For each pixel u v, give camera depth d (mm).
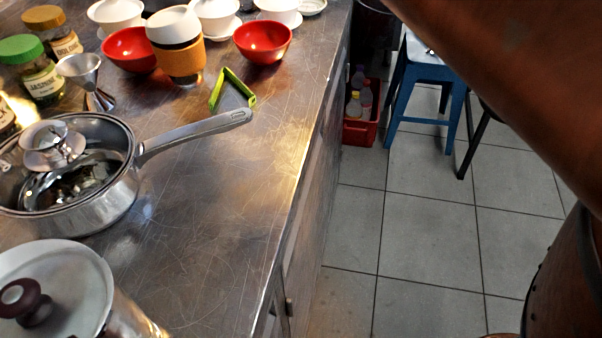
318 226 963
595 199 110
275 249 482
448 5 129
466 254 1470
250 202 528
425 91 2141
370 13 2023
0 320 238
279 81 713
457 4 126
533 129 121
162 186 537
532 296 400
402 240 1495
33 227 431
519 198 1669
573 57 102
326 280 1368
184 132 499
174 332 409
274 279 488
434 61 1504
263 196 536
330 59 771
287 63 753
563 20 102
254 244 485
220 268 461
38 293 229
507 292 1375
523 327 409
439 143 1869
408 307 1319
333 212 1564
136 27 714
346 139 1791
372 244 1476
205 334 410
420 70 1522
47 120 432
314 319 1274
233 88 692
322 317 1280
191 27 605
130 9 721
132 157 467
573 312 292
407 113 2005
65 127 435
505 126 1983
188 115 638
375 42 2143
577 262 295
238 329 415
